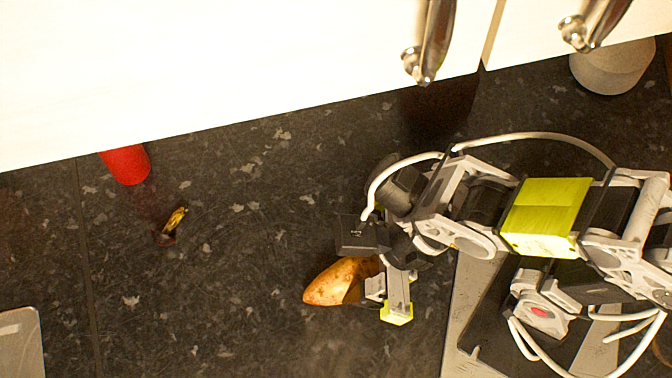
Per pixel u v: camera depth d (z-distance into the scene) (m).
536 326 0.941
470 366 0.998
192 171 1.114
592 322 1.009
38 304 1.043
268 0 0.444
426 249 0.909
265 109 0.552
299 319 1.034
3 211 1.092
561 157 1.120
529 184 0.796
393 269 0.945
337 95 0.557
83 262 1.063
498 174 0.832
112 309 1.040
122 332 1.029
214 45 0.470
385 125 1.140
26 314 1.034
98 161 1.120
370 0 0.466
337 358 1.015
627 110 1.147
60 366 1.013
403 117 1.144
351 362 1.013
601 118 1.142
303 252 1.068
